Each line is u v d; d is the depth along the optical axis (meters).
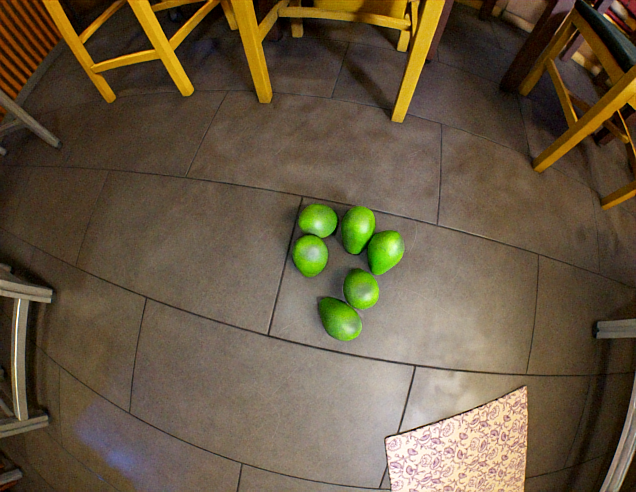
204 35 0.737
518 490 0.391
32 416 0.361
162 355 0.496
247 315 0.517
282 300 0.524
